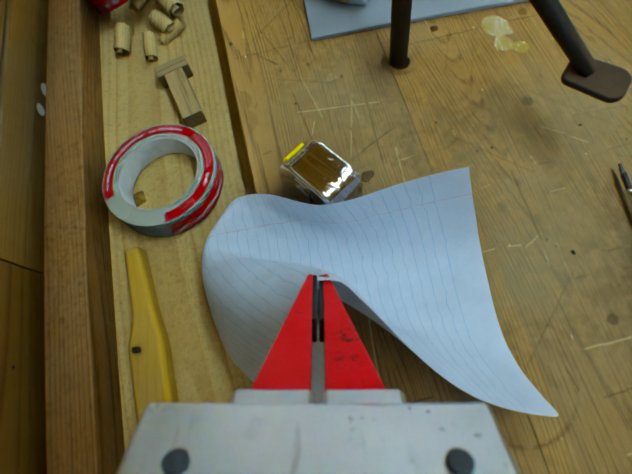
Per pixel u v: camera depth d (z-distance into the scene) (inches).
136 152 15.06
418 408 3.83
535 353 10.90
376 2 15.51
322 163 10.81
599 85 10.52
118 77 17.75
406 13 12.45
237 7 16.40
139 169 15.64
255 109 14.56
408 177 13.05
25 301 13.11
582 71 10.56
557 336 10.99
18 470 11.10
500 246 11.99
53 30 17.09
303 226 12.31
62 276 13.08
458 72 14.24
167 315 13.84
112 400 12.58
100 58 18.25
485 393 8.71
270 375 5.06
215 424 3.67
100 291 13.54
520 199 12.42
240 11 16.31
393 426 3.66
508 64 14.16
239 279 10.05
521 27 14.66
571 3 14.82
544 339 11.00
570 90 13.56
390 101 14.10
